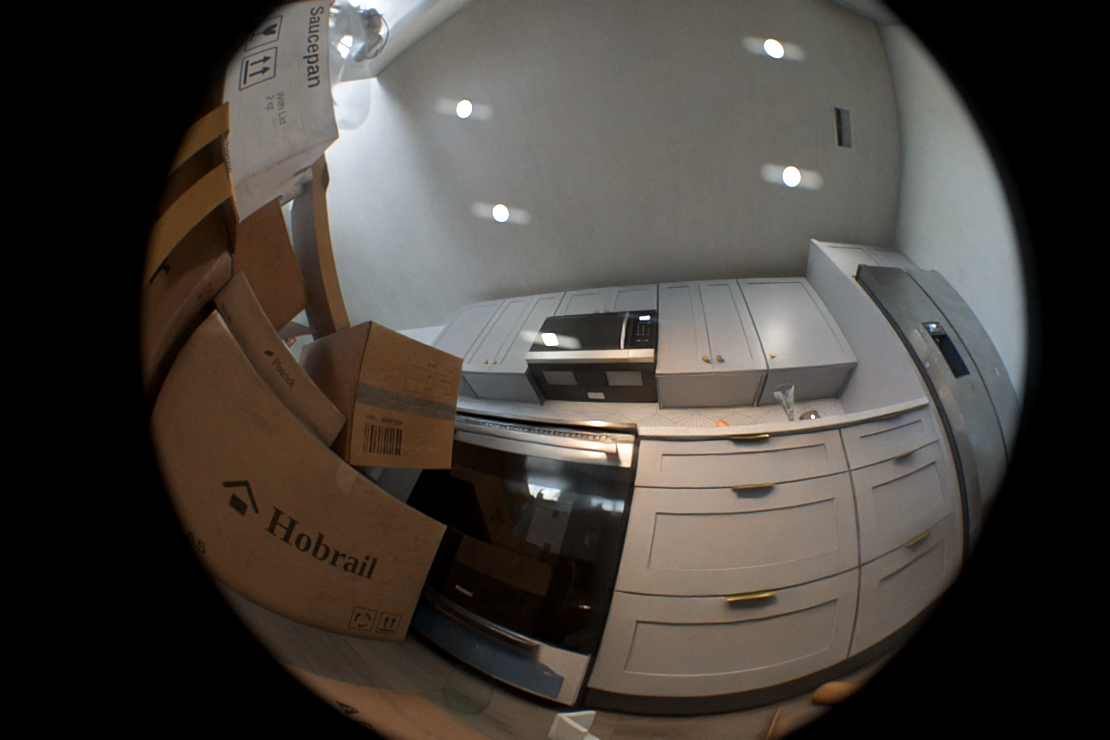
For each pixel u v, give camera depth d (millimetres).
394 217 2278
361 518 375
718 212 1685
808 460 577
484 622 407
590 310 2006
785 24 574
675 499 641
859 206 1212
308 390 394
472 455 867
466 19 956
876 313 817
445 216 2183
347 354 587
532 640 375
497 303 2482
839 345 1126
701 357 1387
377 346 585
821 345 1177
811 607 258
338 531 308
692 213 1747
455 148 1741
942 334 442
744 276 1936
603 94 1338
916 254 918
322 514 287
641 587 476
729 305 1653
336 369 610
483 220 2148
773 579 373
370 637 220
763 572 400
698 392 1443
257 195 224
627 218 1897
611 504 646
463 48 1147
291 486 241
